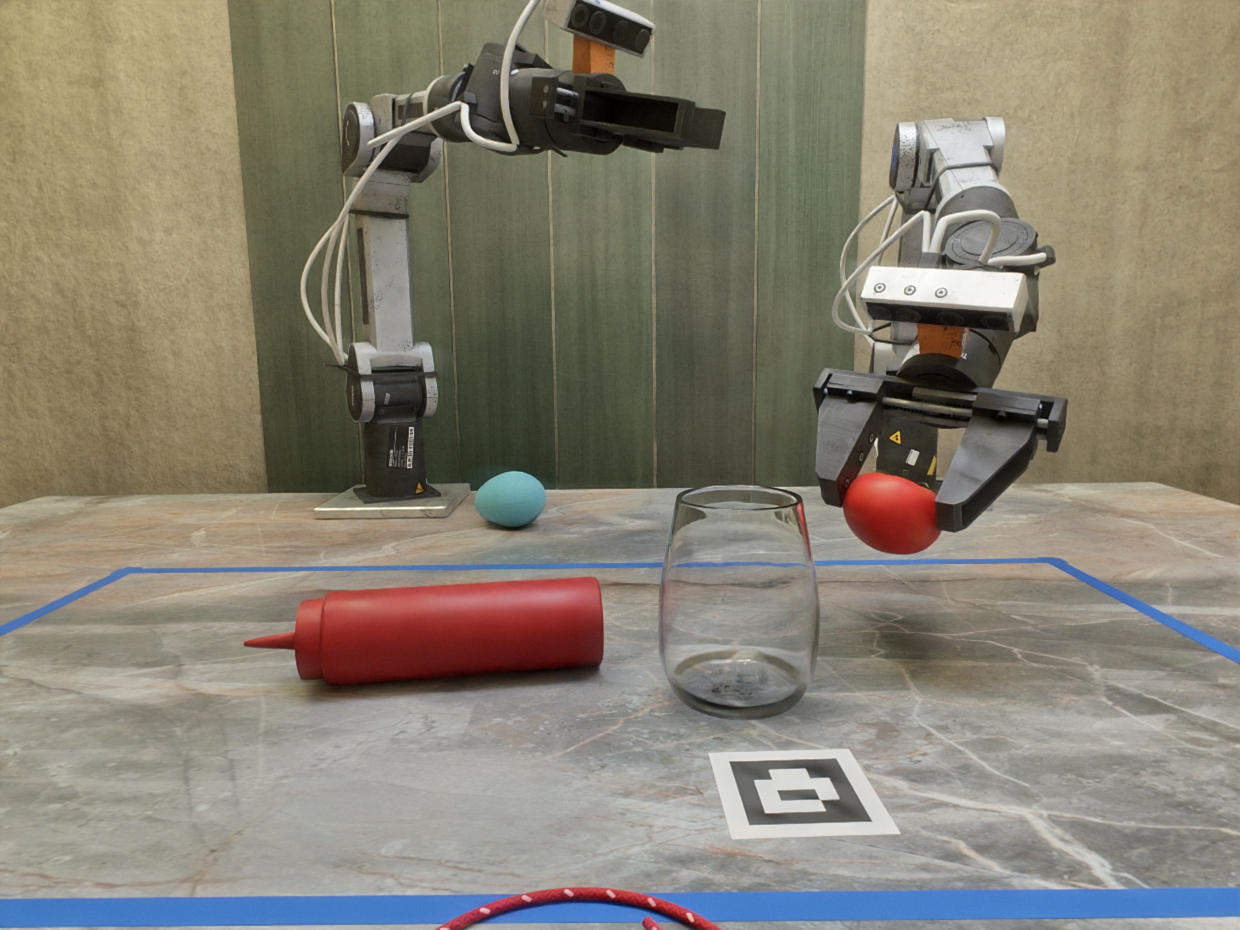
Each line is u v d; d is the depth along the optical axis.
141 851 0.330
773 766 0.388
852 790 0.367
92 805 0.363
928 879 0.307
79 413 1.254
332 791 0.372
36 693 0.480
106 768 0.395
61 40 1.168
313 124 1.177
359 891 0.305
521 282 1.209
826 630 0.564
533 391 1.234
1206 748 0.400
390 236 0.935
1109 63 1.157
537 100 0.559
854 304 1.208
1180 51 1.153
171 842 0.336
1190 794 0.361
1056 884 0.304
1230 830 0.335
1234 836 0.331
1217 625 0.563
